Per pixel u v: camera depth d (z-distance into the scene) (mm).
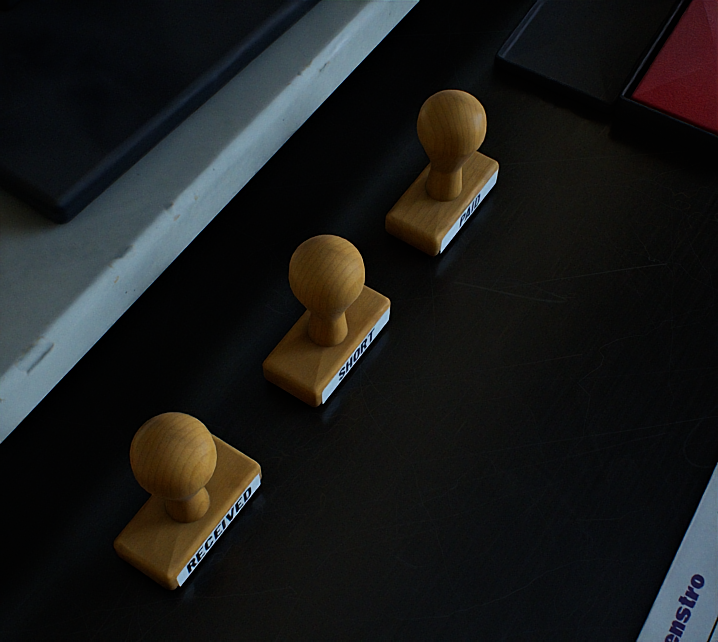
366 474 462
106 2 479
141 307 505
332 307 437
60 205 419
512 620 429
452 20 613
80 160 430
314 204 540
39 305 409
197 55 463
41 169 427
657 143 567
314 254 430
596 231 535
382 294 512
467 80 588
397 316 505
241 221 533
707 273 522
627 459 468
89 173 427
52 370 413
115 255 423
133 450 389
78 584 434
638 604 434
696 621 429
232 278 515
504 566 441
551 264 523
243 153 460
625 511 455
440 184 513
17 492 454
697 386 489
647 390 487
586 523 452
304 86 479
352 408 479
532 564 442
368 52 520
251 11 478
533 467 465
